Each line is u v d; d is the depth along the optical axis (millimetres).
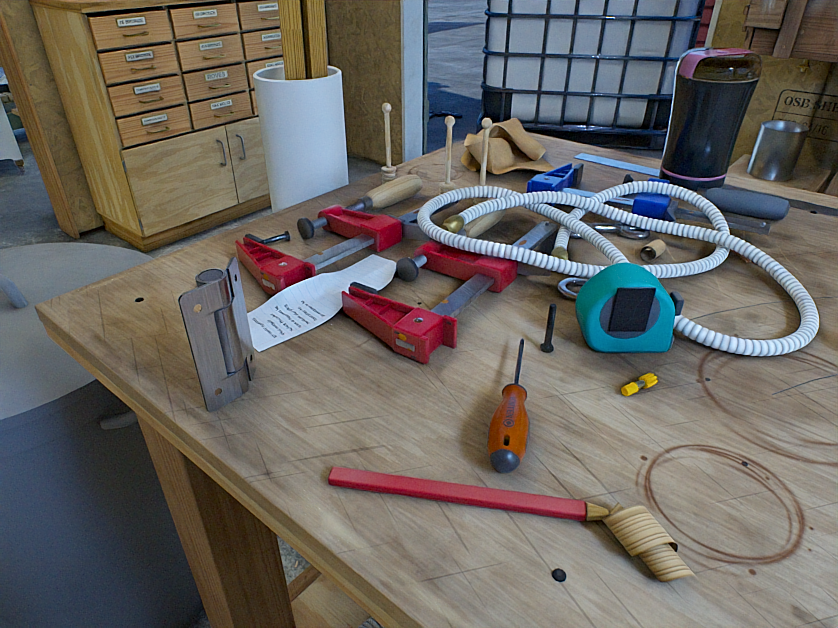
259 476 382
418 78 3183
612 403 440
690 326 495
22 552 849
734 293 572
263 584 790
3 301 847
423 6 3051
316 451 401
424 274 606
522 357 488
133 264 982
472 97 4895
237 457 396
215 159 2579
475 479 380
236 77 2518
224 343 420
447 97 4899
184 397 447
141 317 541
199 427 420
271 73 800
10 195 3112
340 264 626
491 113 3836
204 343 405
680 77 723
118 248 1042
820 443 404
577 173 799
